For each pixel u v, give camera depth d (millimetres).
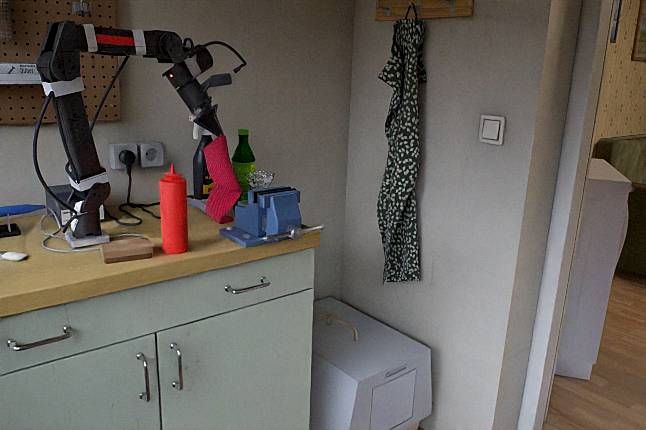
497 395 1667
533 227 1563
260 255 1240
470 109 1593
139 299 1095
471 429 1765
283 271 1321
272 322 1337
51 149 1386
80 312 1023
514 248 1545
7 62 1192
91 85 1390
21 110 1300
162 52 1205
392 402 1676
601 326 2212
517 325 1642
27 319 963
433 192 1749
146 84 1504
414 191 1771
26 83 1208
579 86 1489
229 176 1329
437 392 1861
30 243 1176
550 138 1509
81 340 1037
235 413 1328
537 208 1553
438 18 1634
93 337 1051
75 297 990
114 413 1117
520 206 1510
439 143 1702
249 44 1679
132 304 1088
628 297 3172
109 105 1430
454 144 1657
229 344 1267
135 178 1547
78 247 1163
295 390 1444
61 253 1123
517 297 1600
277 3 1707
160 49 1201
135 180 1548
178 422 1226
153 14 1471
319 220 2034
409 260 1815
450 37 1611
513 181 1516
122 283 1043
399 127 1714
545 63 1405
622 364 2420
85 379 1060
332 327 1865
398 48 1681
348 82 1969
